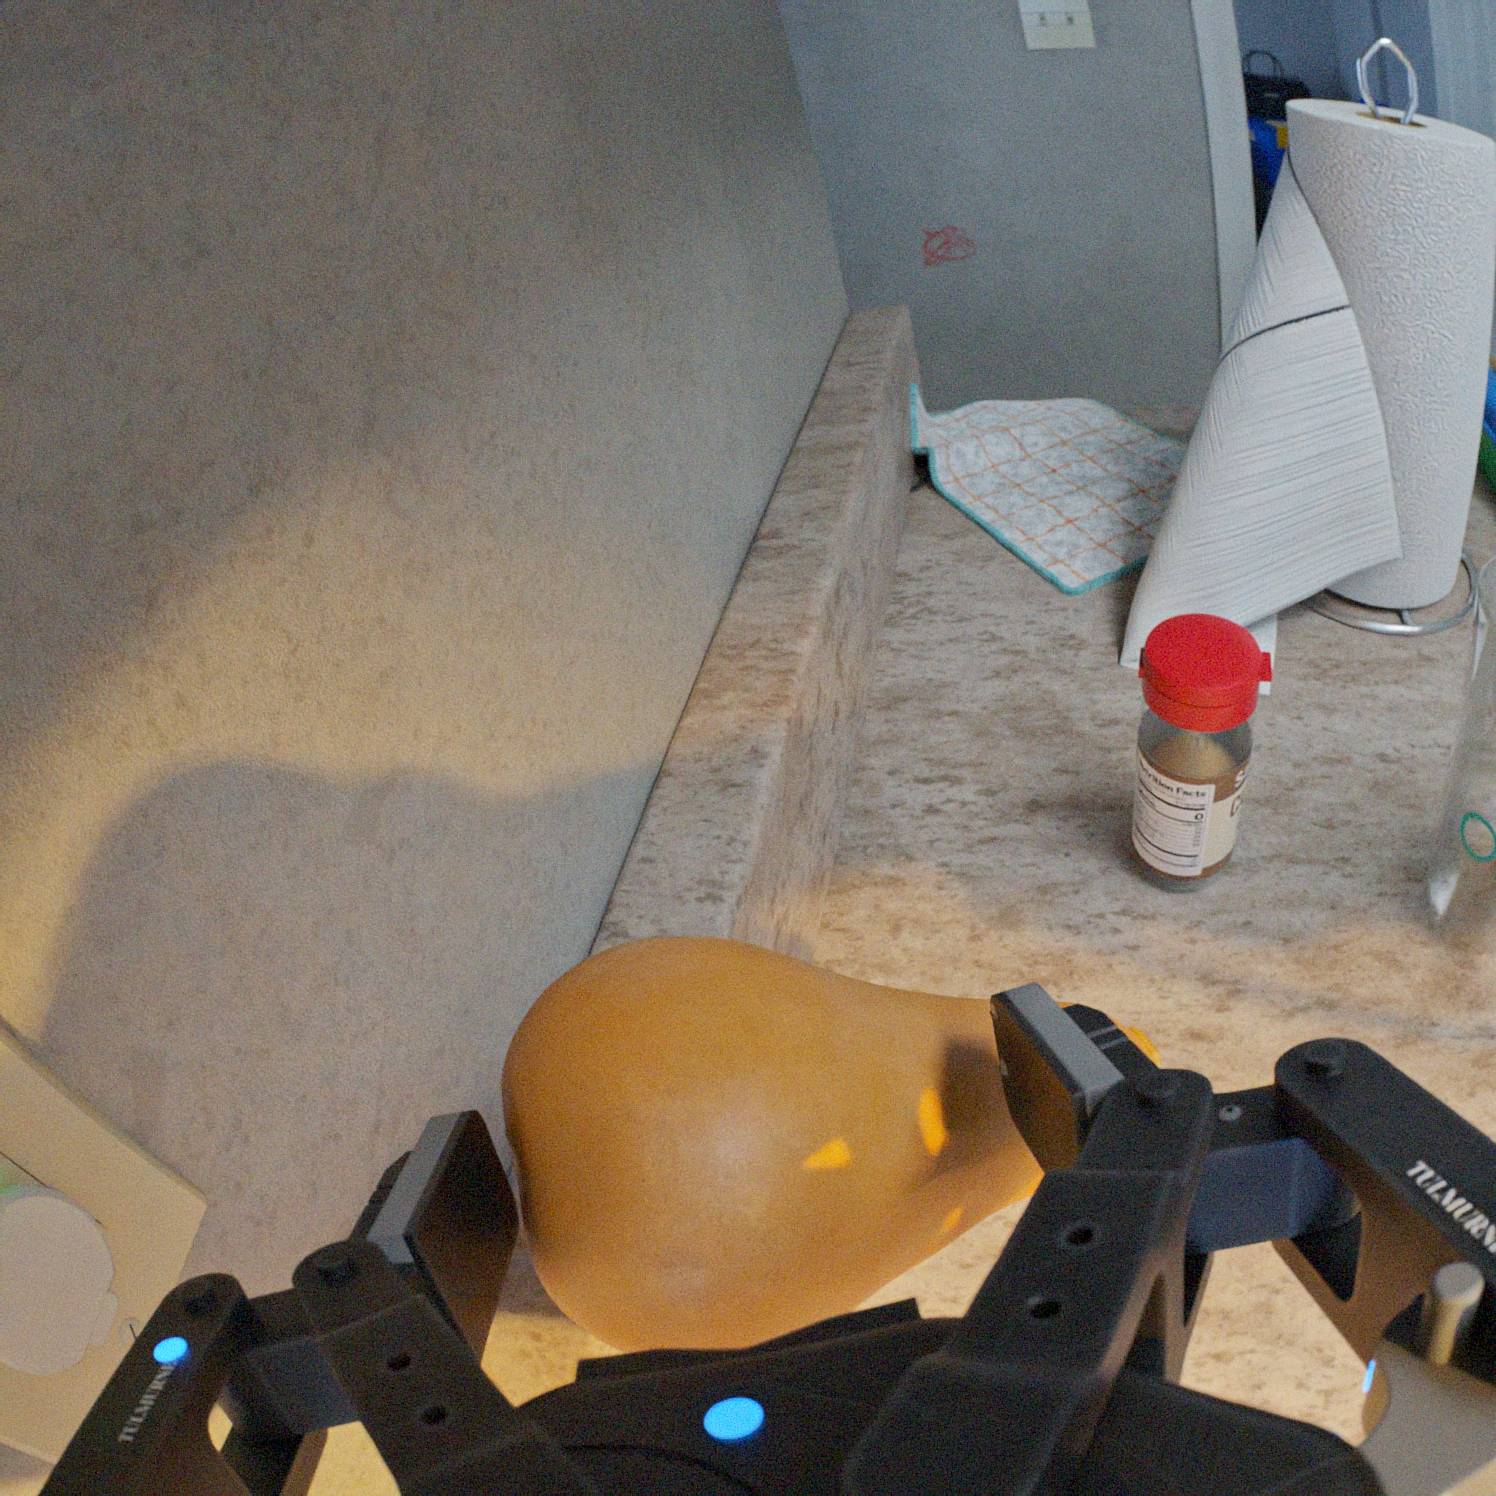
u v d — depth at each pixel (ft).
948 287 5.231
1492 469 1.783
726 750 1.215
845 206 4.985
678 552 1.298
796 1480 0.184
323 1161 0.629
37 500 0.402
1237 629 1.099
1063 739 1.561
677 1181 0.367
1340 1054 0.285
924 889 1.412
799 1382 0.220
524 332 0.898
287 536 0.611
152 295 0.458
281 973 0.608
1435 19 4.498
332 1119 0.645
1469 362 1.208
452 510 0.805
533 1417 0.219
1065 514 1.990
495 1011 0.872
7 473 0.378
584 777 1.051
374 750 0.715
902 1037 0.464
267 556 0.593
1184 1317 0.271
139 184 0.422
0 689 0.389
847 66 4.330
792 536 1.545
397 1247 0.328
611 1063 0.395
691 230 1.313
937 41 4.113
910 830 1.497
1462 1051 0.997
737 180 1.507
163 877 0.508
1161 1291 0.235
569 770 1.019
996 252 4.997
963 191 4.764
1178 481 1.557
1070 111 4.245
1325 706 1.475
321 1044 0.642
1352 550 1.496
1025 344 5.383
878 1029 0.458
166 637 0.510
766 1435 0.202
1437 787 1.297
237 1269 0.526
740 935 1.057
